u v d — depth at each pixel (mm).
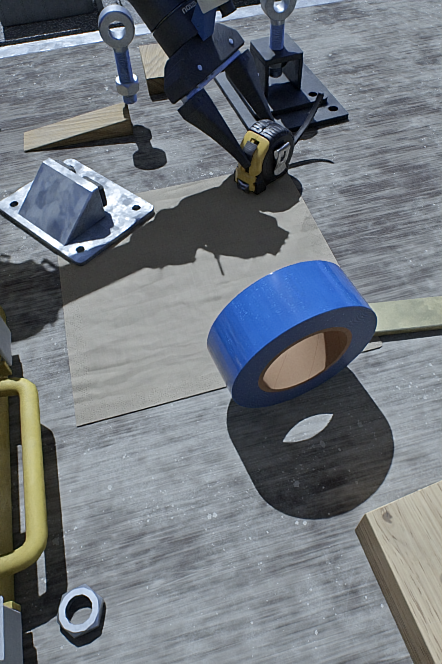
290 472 435
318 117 717
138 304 546
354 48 838
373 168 661
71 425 469
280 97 735
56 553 405
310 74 783
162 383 489
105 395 484
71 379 495
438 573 345
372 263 567
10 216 626
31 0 2195
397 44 840
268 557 397
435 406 465
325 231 599
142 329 526
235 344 387
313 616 373
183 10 542
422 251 574
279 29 690
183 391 483
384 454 441
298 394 473
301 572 390
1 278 577
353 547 399
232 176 661
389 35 858
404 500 373
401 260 568
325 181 650
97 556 403
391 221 604
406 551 353
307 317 365
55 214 600
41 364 508
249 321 380
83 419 470
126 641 369
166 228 611
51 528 416
